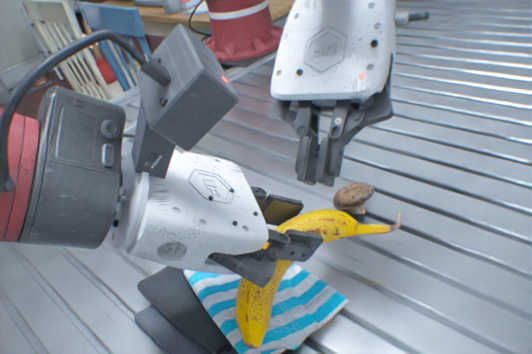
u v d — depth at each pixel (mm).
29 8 1887
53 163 259
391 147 624
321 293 438
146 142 276
